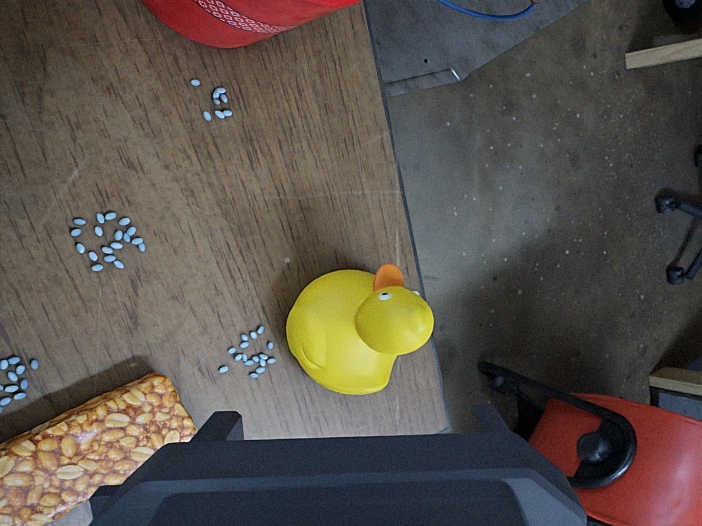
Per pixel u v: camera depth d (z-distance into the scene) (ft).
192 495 0.511
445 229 4.647
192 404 1.166
